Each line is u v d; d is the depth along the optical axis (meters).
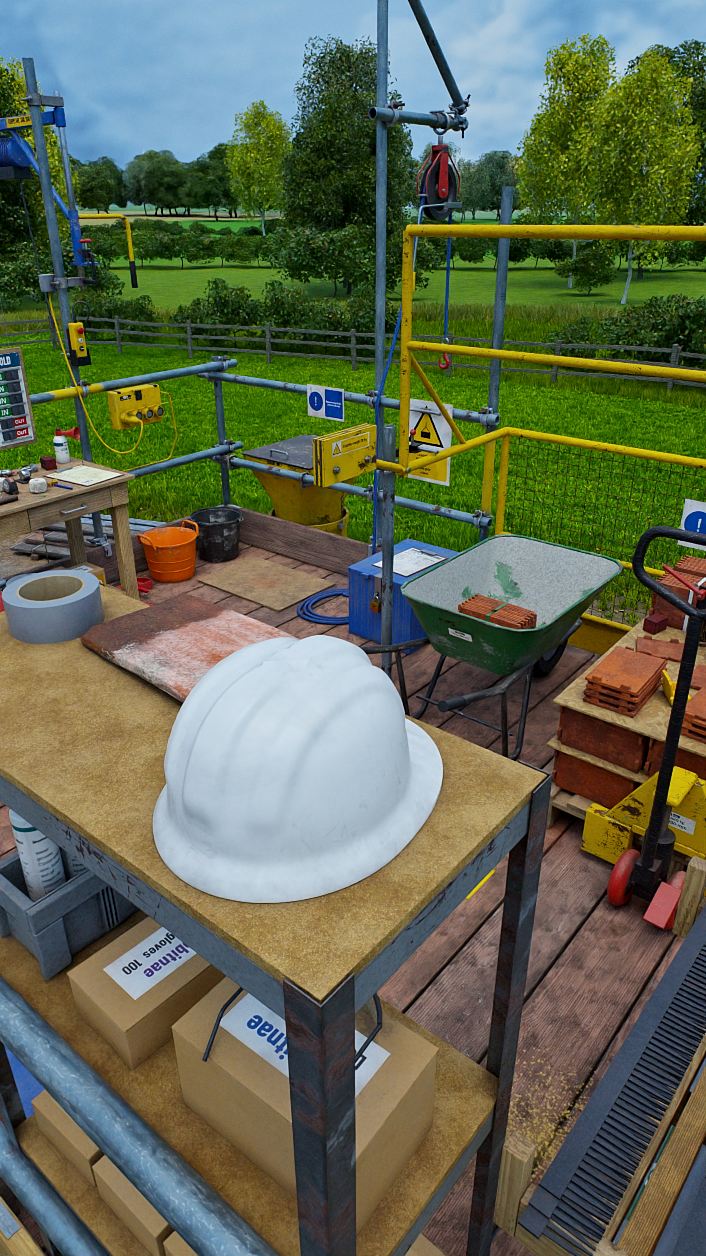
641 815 2.508
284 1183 0.842
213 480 15.099
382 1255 0.793
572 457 16.131
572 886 2.598
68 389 4.209
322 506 5.100
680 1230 1.353
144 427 18.634
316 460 2.781
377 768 0.637
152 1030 0.974
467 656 3.143
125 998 0.977
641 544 2.002
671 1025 0.947
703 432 17.975
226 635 0.947
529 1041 2.112
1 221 49.470
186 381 23.956
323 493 5.015
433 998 2.233
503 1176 0.792
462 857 0.655
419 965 2.331
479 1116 0.916
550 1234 0.758
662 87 43.228
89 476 3.880
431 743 0.782
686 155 43.832
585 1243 0.751
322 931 0.589
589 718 2.634
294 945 0.578
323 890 0.617
